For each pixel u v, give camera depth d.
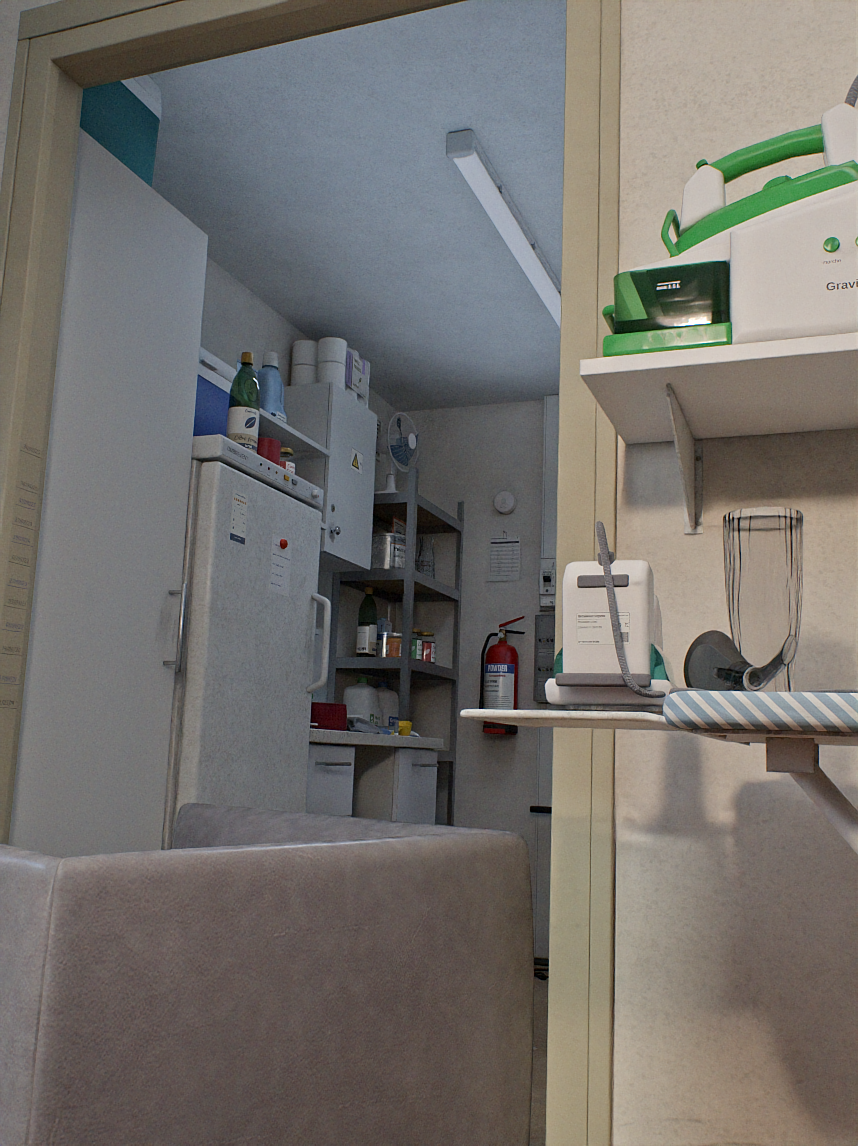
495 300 3.844
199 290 2.549
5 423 1.823
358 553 4.107
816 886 1.260
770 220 1.154
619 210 1.493
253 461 2.647
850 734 0.840
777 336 1.131
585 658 0.970
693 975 1.292
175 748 2.421
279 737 2.740
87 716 2.132
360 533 4.129
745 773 1.309
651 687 0.952
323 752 3.106
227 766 2.504
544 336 4.154
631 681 0.937
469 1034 1.212
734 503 1.369
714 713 0.859
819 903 1.256
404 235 3.388
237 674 2.555
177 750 2.428
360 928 1.093
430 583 4.485
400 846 1.170
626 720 0.943
